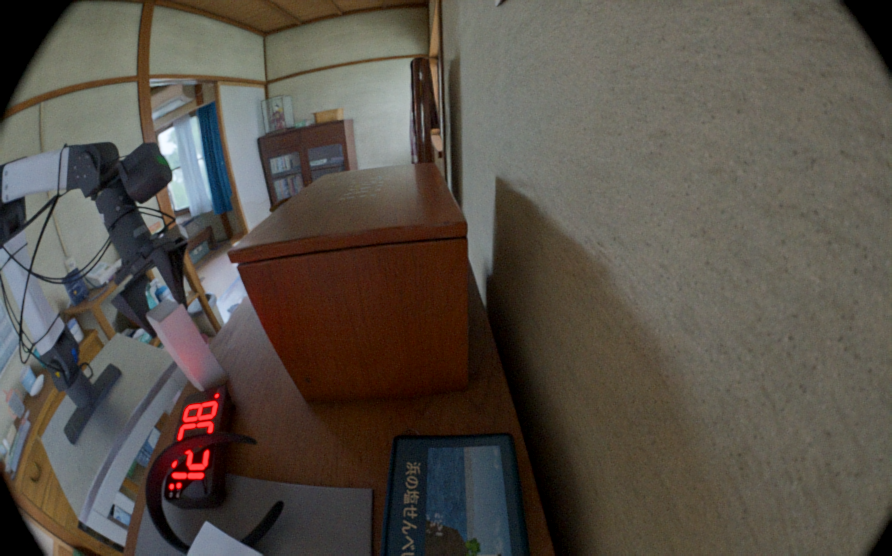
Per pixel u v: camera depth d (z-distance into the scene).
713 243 0.086
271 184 2.666
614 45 0.109
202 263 2.726
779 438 0.050
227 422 0.259
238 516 0.178
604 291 0.175
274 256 0.204
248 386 0.324
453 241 0.222
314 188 0.359
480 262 0.658
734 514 0.059
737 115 0.058
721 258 0.083
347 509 0.207
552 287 0.263
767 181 0.055
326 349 0.265
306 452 0.256
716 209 0.082
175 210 2.912
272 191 2.712
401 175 0.383
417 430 0.287
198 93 2.100
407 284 0.237
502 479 0.197
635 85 0.107
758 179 0.059
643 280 0.135
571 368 0.231
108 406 0.233
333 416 0.298
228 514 0.176
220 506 0.178
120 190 0.186
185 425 0.229
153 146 0.199
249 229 2.421
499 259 0.469
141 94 0.770
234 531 0.163
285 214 0.263
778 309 0.058
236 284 2.265
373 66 2.451
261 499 0.200
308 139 2.473
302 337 0.253
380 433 0.283
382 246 0.216
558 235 0.238
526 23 0.206
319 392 0.301
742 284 0.074
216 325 1.395
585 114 0.161
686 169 0.093
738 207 0.071
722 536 0.059
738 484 0.063
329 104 2.626
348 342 0.264
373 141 2.956
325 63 2.334
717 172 0.077
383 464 0.253
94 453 0.156
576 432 0.220
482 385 0.337
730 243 0.078
